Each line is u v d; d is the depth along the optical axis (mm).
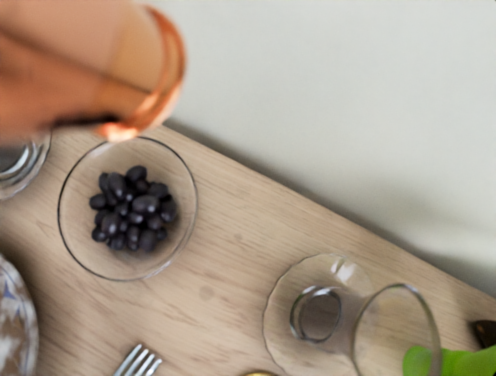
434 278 218
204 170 213
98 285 160
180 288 174
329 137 168
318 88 135
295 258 199
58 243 163
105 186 159
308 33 105
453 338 196
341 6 85
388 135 137
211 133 235
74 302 150
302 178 234
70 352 137
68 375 132
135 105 52
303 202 220
